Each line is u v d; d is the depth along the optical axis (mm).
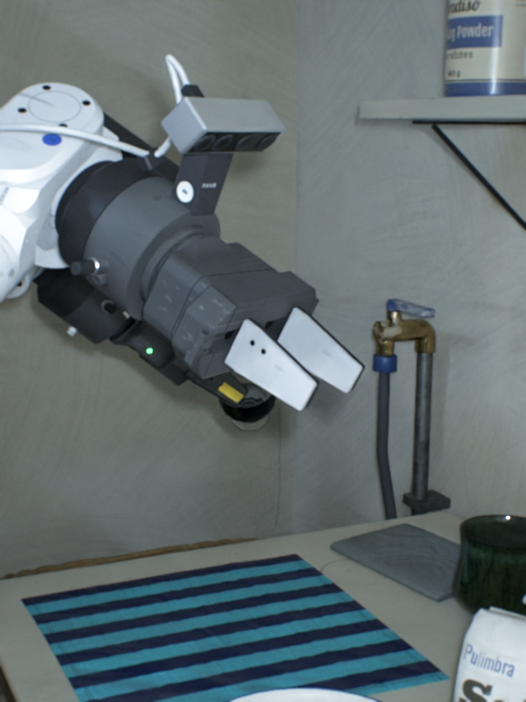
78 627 995
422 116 1085
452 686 897
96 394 1741
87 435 1748
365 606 1045
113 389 1751
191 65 1702
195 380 1051
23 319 1671
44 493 1737
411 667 925
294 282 723
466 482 1423
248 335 673
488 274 1344
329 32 1668
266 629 993
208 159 693
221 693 881
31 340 1682
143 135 1692
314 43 1715
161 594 1066
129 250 699
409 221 1501
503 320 1324
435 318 1460
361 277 1636
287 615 1020
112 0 1634
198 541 1863
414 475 1453
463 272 1393
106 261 708
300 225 1810
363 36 1576
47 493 1739
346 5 1614
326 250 1732
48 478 1735
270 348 665
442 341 1449
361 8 1575
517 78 1086
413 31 1455
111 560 1676
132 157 782
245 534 1897
